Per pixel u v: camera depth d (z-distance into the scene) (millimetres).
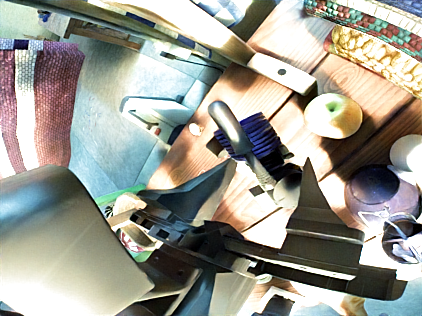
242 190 344
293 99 255
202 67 871
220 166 153
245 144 117
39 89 99
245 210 352
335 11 78
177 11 117
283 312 296
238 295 67
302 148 269
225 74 299
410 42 64
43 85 99
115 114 1357
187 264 70
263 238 346
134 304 56
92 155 1746
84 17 266
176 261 73
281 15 216
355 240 51
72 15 248
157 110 710
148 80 1086
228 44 191
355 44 121
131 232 902
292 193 129
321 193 89
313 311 879
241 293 68
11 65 73
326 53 209
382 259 228
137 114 730
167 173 437
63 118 130
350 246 53
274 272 75
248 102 293
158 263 75
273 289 353
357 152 228
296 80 219
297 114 259
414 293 539
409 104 173
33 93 97
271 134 136
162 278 63
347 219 253
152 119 691
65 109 125
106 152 1566
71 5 174
